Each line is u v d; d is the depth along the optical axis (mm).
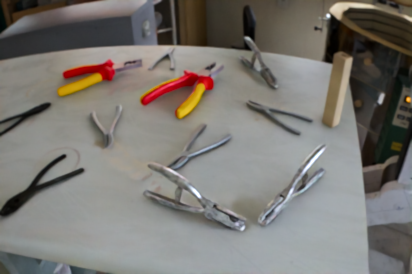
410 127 980
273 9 2134
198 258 499
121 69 760
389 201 1148
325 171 571
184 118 669
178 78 705
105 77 755
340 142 629
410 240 1459
